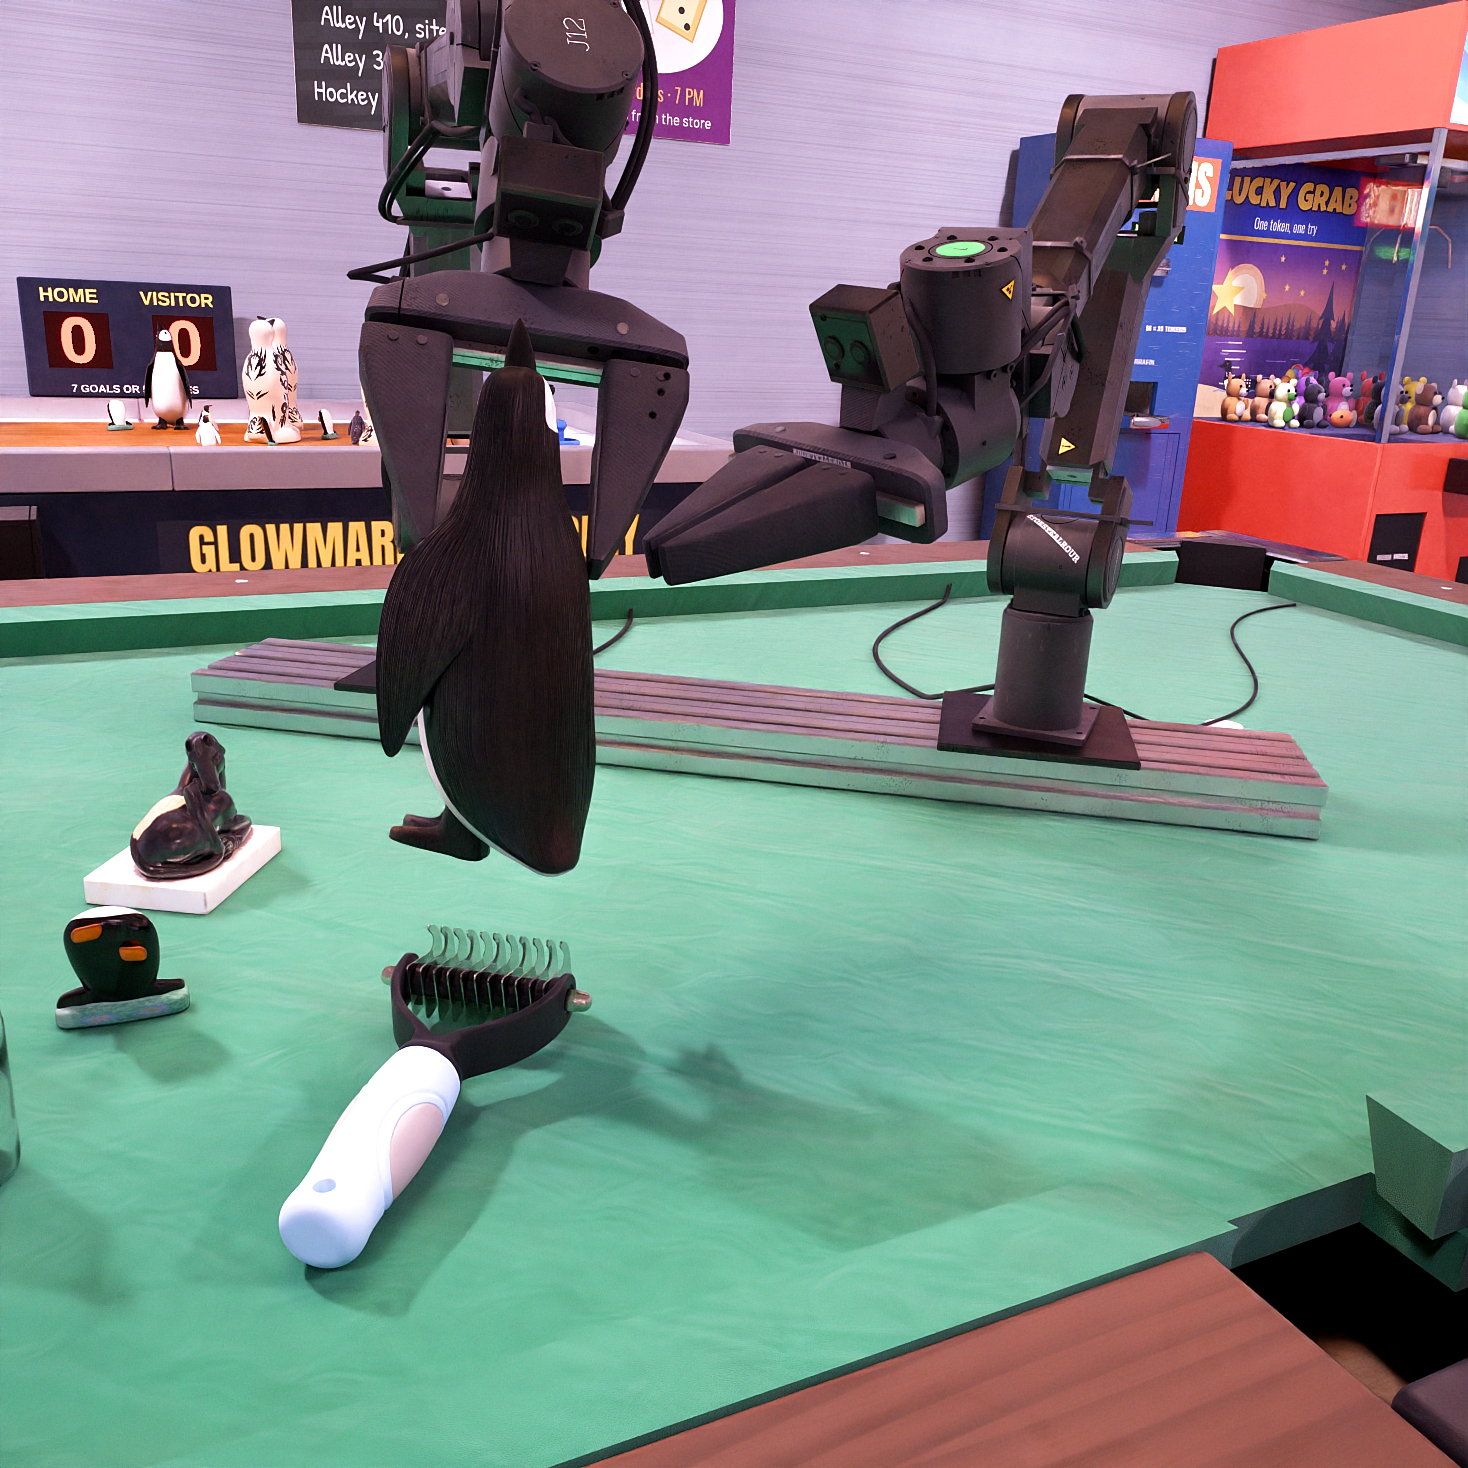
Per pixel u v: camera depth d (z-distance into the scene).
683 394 0.584
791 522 0.595
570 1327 0.445
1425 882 0.841
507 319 0.573
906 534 0.612
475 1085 0.578
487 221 0.602
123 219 3.000
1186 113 0.862
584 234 0.554
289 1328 0.439
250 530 2.230
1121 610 1.596
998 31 3.803
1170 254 3.809
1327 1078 0.615
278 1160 0.522
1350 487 3.830
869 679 1.245
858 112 3.690
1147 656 1.381
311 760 0.964
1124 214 0.832
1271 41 3.929
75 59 2.872
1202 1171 0.543
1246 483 4.170
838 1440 0.356
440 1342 0.436
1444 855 0.887
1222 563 1.871
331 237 3.199
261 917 0.722
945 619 1.505
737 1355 0.385
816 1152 0.543
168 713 1.053
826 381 3.894
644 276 3.563
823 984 0.679
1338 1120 0.582
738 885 0.790
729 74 3.497
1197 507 4.363
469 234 0.939
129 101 2.938
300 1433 0.355
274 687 1.013
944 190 3.878
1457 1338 0.712
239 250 3.120
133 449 2.130
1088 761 0.904
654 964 0.691
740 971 0.688
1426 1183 0.509
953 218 3.918
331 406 3.199
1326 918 0.783
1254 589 1.867
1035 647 0.926
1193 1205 0.461
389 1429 0.356
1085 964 0.713
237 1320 0.441
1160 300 3.842
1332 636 1.512
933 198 3.870
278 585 1.334
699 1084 0.587
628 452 0.570
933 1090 0.590
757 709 0.997
